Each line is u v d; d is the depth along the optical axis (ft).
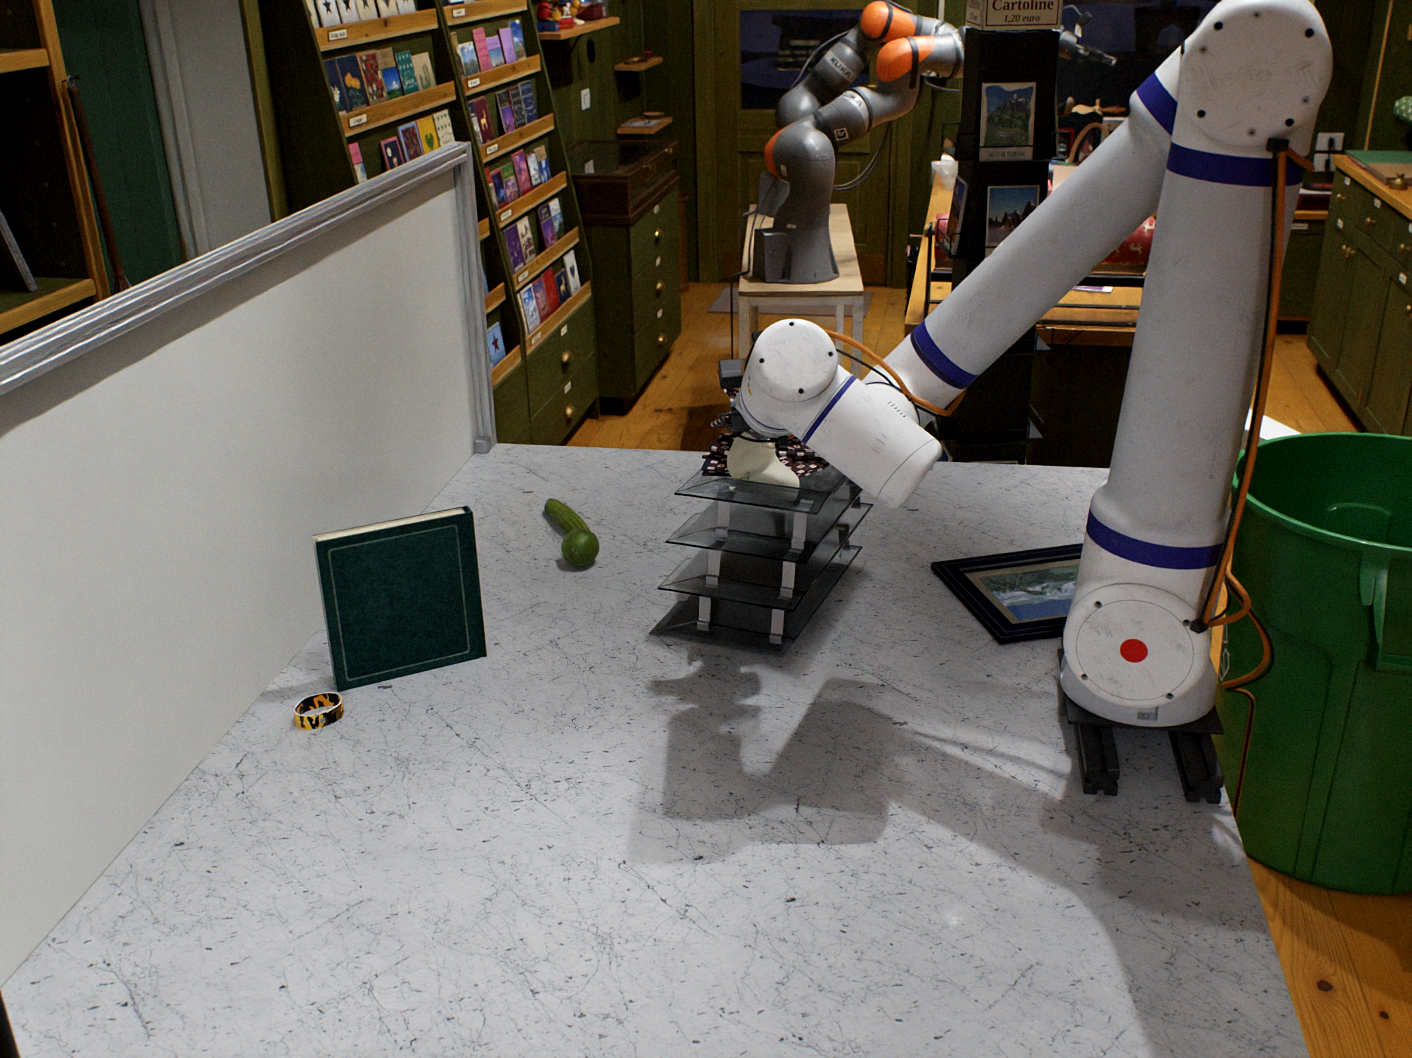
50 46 6.780
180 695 5.626
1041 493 8.349
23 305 6.755
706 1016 4.412
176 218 12.056
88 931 4.842
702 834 5.292
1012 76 8.774
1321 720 8.545
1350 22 20.847
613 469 8.845
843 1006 4.442
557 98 18.452
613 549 7.715
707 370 19.641
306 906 4.944
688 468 8.837
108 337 4.845
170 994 4.547
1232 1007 4.407
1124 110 20.528
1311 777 8.728
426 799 5.537
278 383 6.343
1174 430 4.669
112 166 10.989
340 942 4.766
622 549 7.713
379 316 7.469
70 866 4.940
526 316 15.005
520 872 5.100
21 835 4.657
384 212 7.467
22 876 4.673
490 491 8.539
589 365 17.136
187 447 5.586
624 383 17.666
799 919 4.832
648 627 6.854
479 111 14.274
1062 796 5.478
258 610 6.259
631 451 9.140
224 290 5.817
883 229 23.533
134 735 5.307
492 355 14.021
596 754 5.815
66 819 4.902
